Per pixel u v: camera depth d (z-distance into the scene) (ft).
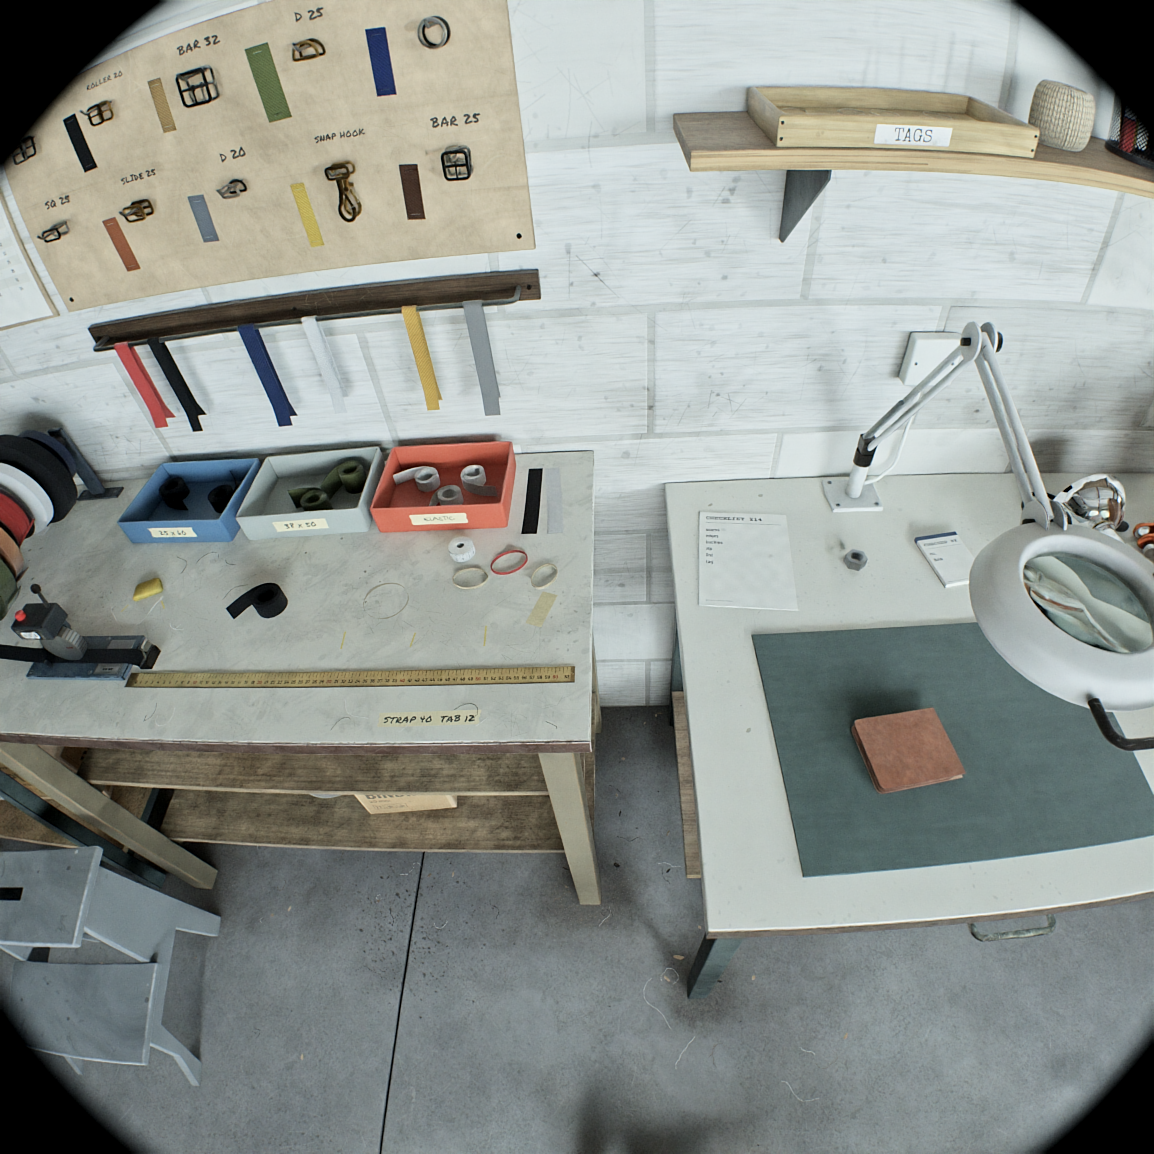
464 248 2.726
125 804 4.729
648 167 2.509
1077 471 3.618
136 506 3.374
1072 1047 3.652
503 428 3.512
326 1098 3.861
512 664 2.649
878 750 2.489
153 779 3.693
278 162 2.428
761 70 2.215
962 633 2.888
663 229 2.702
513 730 2.443
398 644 2.761
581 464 3.515
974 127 1.814
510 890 4.768
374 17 2.044
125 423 3.476
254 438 3.574
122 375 3.239
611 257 2.801
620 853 4.902
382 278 2.877
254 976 4.406
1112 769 2.376
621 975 4.323
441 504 3.304
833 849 2.296
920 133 1.847
